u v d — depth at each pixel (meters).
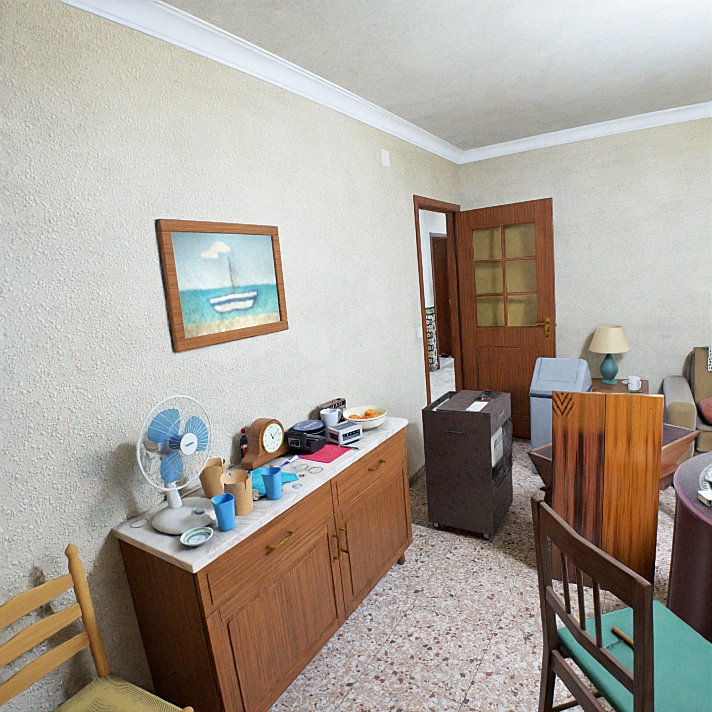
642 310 3.503
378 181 2.876
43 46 1.251
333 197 2.476
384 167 2.937
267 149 2.043
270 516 1.488
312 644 1.718
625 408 1.942
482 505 2.531
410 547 2.594
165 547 1.326
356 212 2.670
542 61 2.220
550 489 2.385
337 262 2.520
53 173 1.297
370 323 2.826
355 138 2.646
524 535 2.594
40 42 1.243
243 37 1.772
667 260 3.346
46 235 1.288
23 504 1.248
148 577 1.420
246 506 1.481
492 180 3.928
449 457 2.586
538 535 1.217
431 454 2.646
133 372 1.532
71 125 1.333
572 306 3.780
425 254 6.725
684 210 3.224
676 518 1.625
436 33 1.878
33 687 1.255
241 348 1.943
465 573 2.319
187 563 1.242
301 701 1.663
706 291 3.247
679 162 3.180
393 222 3.051
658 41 2.044
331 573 1.815
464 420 2.492
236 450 1.928
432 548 2.564
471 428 2.478
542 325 3.734
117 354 1.483
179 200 1.667
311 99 2.284
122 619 1.498
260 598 1.472
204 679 1.365
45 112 1.268
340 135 2.518
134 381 1.535
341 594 1.867
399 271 3.135
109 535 1.463
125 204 1.491
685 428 2.507
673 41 2.046
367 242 2.779
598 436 2.011
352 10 1.656
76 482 1.374
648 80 2.534
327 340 2.457
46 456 1.301
